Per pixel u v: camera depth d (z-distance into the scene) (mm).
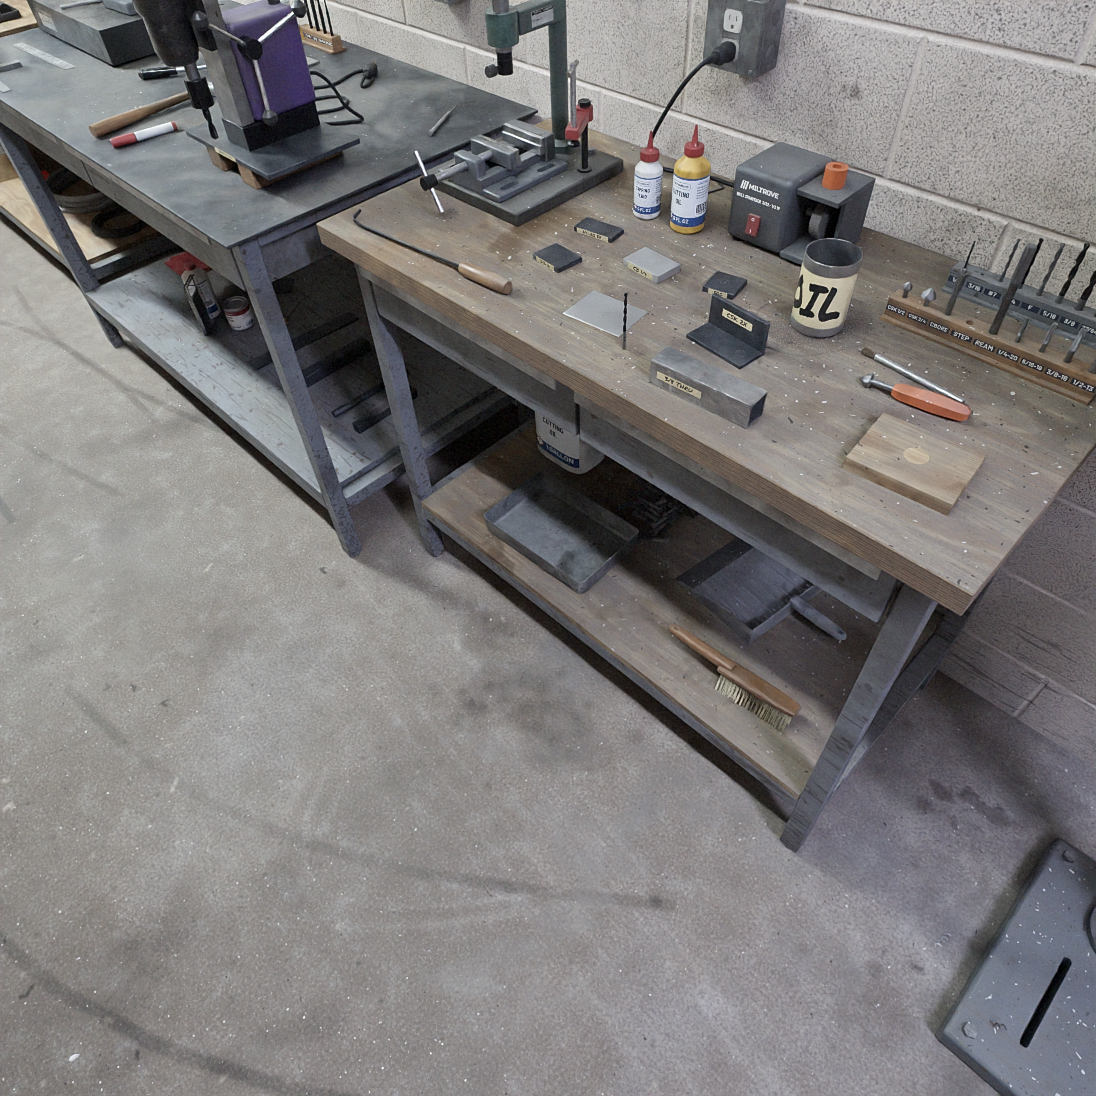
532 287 1227
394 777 1668
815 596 1659
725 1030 1346
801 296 1087
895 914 1454
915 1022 1342
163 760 1715
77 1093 1324
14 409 2537
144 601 2003
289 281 2541
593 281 1231
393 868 1545
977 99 1098
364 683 1820
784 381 1053
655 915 1469
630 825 1581
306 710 1781
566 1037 1348
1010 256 1100
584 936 1451
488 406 2136
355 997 1401
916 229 1260
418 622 1927
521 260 1281
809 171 1187
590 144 1555
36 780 1696
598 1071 1315
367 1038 1359
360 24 1953
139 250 2770
